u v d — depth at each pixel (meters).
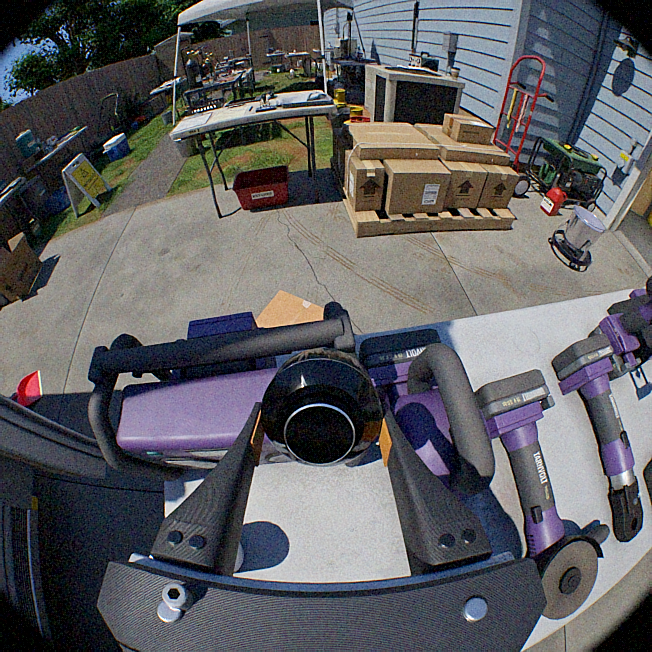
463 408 0.219
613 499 0.253
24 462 0.329
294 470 0.362
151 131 3.957
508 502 0.310
